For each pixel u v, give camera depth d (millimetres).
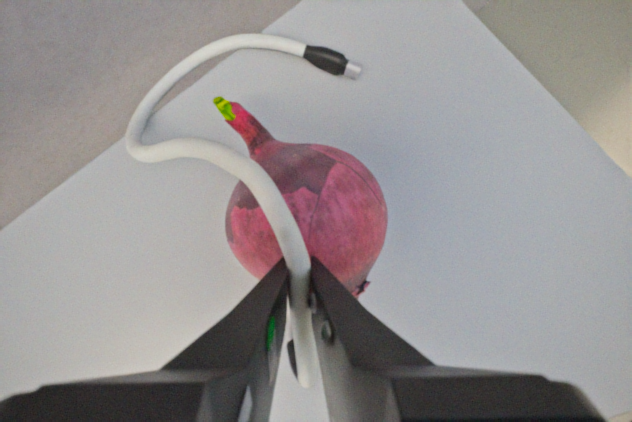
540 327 205
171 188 199
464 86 222
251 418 76
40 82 212
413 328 199
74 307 187
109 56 234
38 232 190
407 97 218
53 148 265
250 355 72
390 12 224
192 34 275
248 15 307
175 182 200
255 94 210
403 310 200
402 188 210
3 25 173
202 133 205
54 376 182
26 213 191
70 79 226
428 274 204
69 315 186
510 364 201
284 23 218
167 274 193
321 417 189
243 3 289
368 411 61
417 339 199
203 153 127
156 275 192
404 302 201
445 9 228
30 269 188
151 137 202
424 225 208
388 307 200
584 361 204
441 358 198
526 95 224
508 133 220
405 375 51
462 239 208
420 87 219
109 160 198
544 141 221
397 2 226
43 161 268
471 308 203
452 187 212
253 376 75
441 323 201
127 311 189
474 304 204
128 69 256
